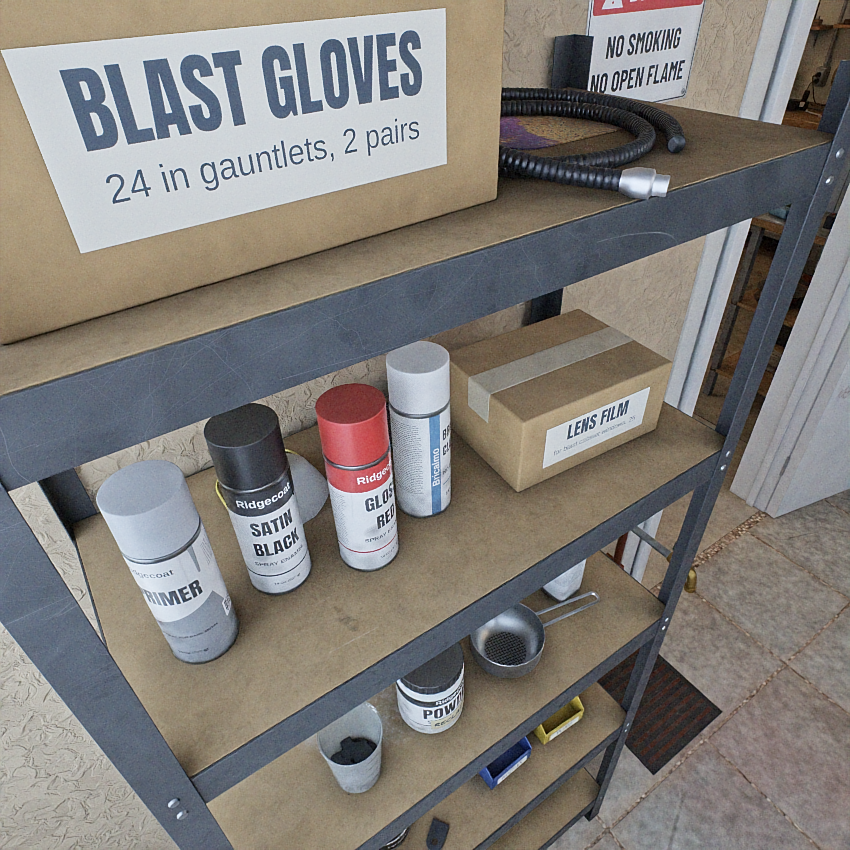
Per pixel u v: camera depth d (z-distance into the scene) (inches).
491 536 27.47
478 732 35.36
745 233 49.69
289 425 34.27
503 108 26.47
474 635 39.65
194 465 32.02
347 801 32.69
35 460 11.62
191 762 20.12
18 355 11.81
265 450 20.93
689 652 77.44
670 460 31.14
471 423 31.34
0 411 10.82
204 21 11.49
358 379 35.45
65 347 12.00
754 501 96.22
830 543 90.64
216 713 21.40
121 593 25.59
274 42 12.38
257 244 14.27
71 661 14.42
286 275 14.40
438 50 14.67
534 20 30.20
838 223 72.03
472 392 30.06
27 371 11.34
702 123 25.13
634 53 34.80
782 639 78.50
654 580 86.30
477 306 16.25
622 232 18.14
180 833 20.77
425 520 28.36
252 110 12.75
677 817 62.88
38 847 40.10
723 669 75.50
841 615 81.02
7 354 11.85
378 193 15.59
